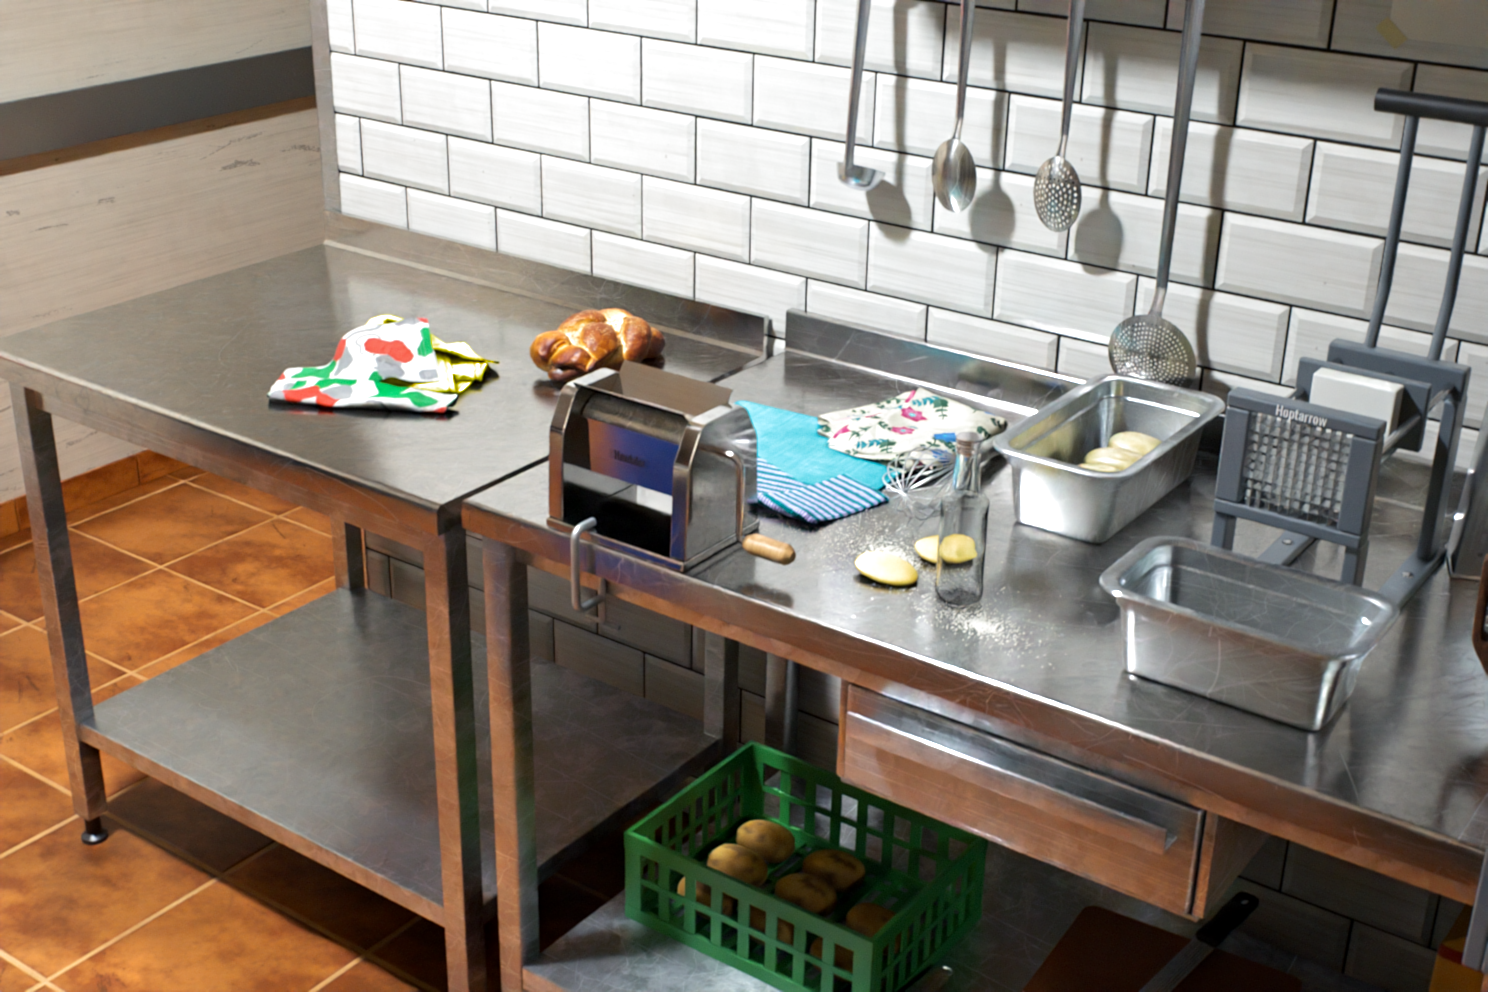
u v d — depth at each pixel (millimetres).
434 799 2806
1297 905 2528
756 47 2598
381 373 2552
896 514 2186
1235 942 2545
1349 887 2470
